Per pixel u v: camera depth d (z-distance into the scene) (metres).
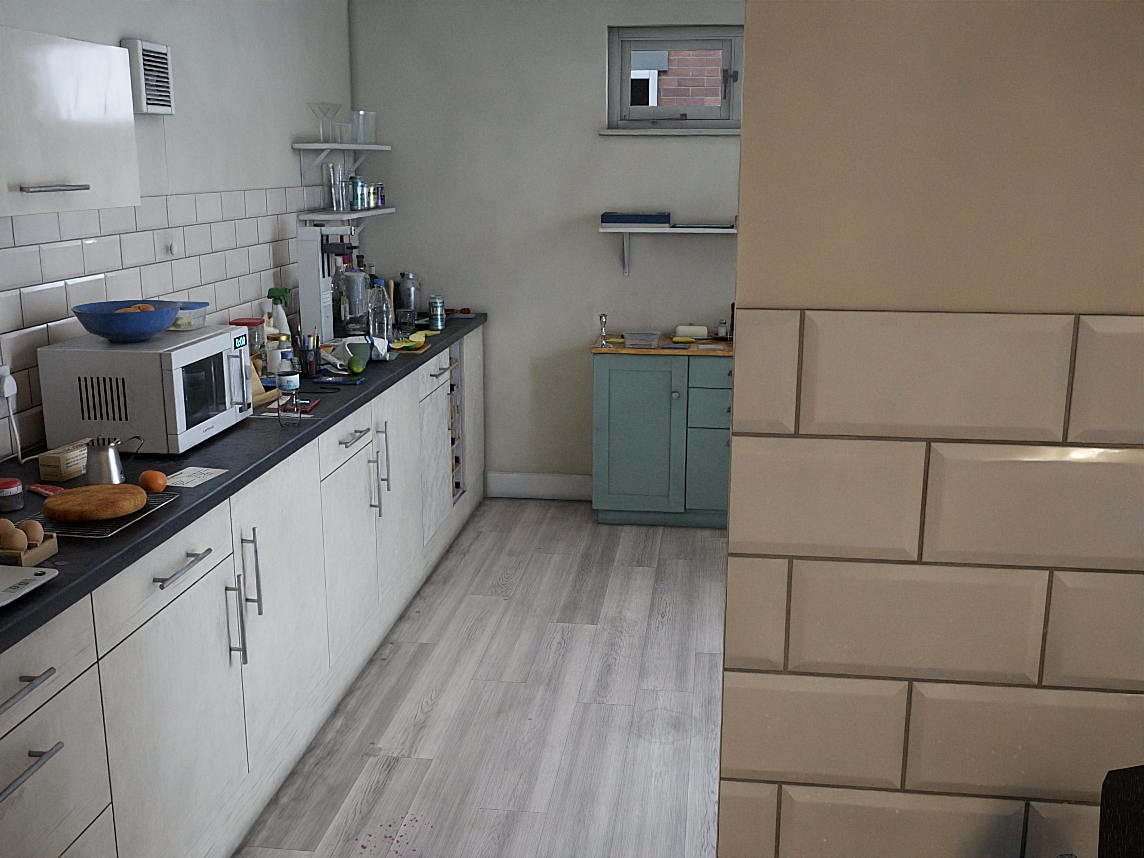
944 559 0.898
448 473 4.826
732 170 5.141
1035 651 0.906
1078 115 0.818
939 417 0.872
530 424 5.528
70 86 2.408
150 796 2.308
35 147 2.292
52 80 2.343
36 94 2.290
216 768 2.617
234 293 4.047
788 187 0.855
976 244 0.847
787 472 0.896
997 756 0.927
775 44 0.833
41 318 2.896
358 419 3.583
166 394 2.740
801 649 0.928
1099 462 0.864
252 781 2.848
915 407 0.872
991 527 0.885
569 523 5.227
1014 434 0.869
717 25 5.075
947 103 0.828
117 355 2.733
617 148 5.183
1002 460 0.872
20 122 2.240
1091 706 0.908
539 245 5.327
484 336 5.458
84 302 3.091
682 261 5.260
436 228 5.370
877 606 0.911
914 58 0.824
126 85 2.633
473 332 5.236
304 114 4.692
